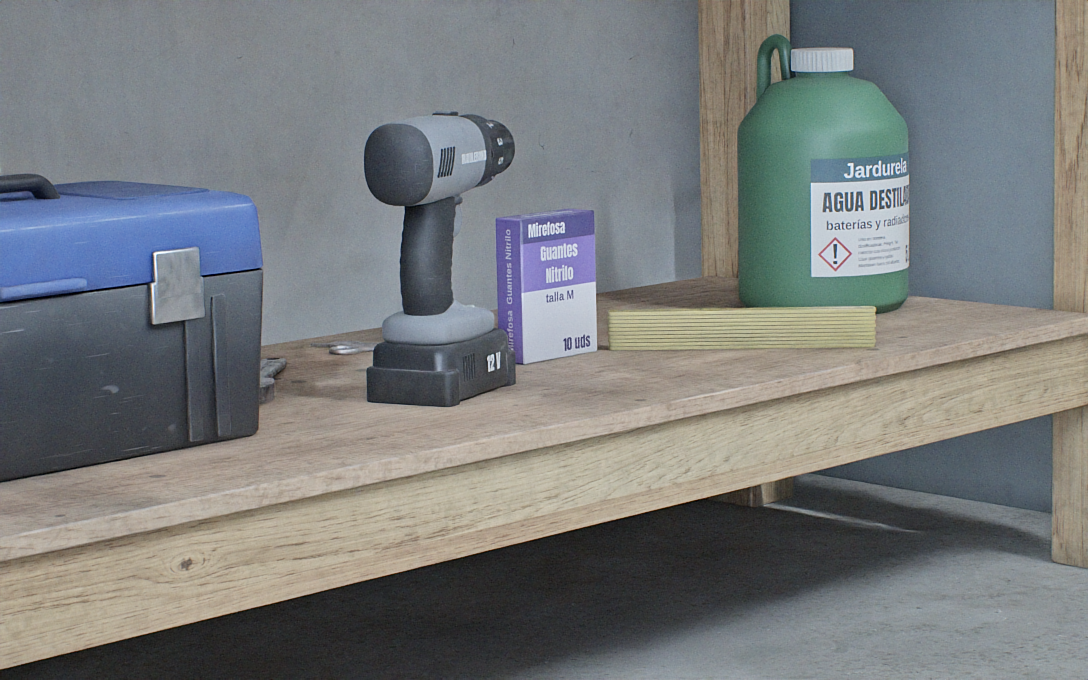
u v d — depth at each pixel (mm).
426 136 2018
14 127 2243
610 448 2019
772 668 2192
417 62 2558
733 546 2632
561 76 2699
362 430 1957
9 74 2235
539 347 2252
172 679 2199
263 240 2444
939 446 2843
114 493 1750
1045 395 2424
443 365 2046
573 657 2239
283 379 2194
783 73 2550
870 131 2455
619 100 2762
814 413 2190
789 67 2548
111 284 1834
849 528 2700
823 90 2468
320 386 2156
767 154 2472
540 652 2257
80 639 1686
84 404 1831
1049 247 2711
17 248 1779
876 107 2476
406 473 1861
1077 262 2474
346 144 2504
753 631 2310
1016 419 2395
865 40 2849
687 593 2448
